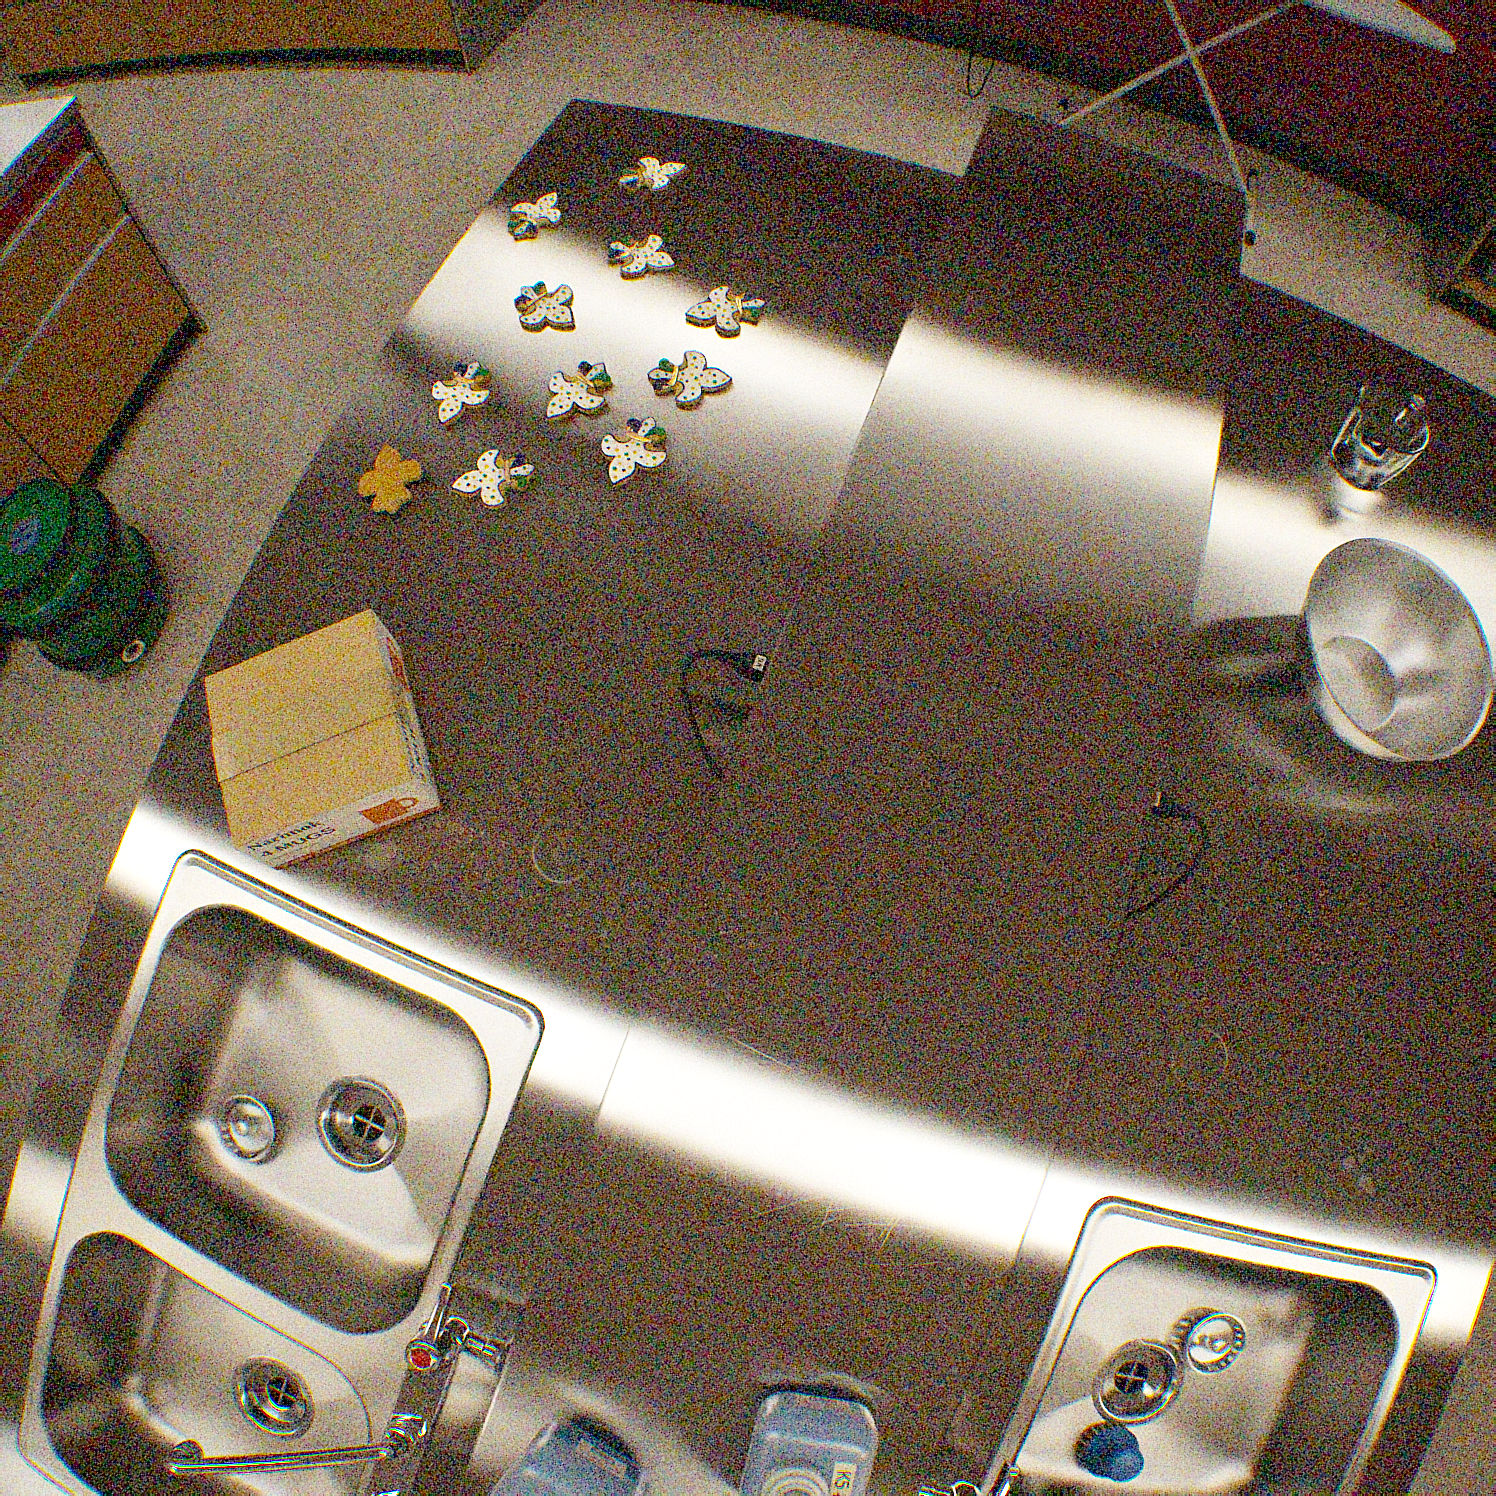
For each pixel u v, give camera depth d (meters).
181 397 2.280
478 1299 0.865
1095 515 0.956
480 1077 1.109
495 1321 0.859
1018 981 0.823
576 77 2.658
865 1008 0.816
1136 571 0.938
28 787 1.954
